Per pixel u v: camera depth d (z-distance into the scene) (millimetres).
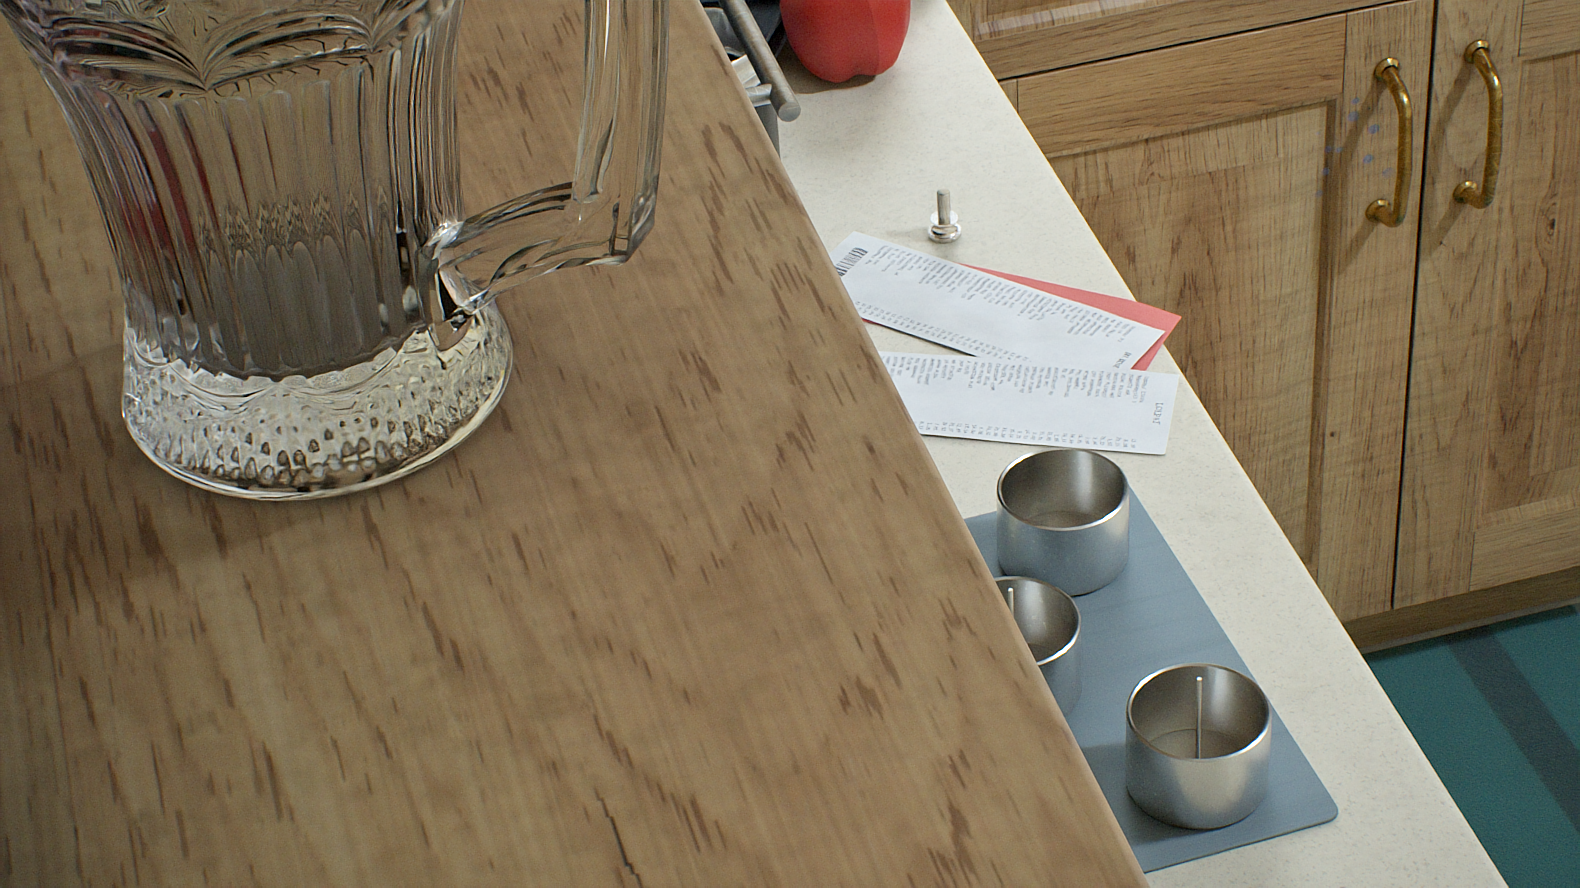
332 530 438
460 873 384
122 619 425
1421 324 2539
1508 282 2549
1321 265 2482
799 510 435
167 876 387
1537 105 2447
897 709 403
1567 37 2408
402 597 425
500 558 431
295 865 387
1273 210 2430
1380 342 2538
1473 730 2752
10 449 456
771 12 1983
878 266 1792
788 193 497
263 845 390
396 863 386
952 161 1874
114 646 421
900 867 381
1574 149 2477
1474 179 2465
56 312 483
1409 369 2568
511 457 448
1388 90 2391
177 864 388
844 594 421
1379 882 1399
